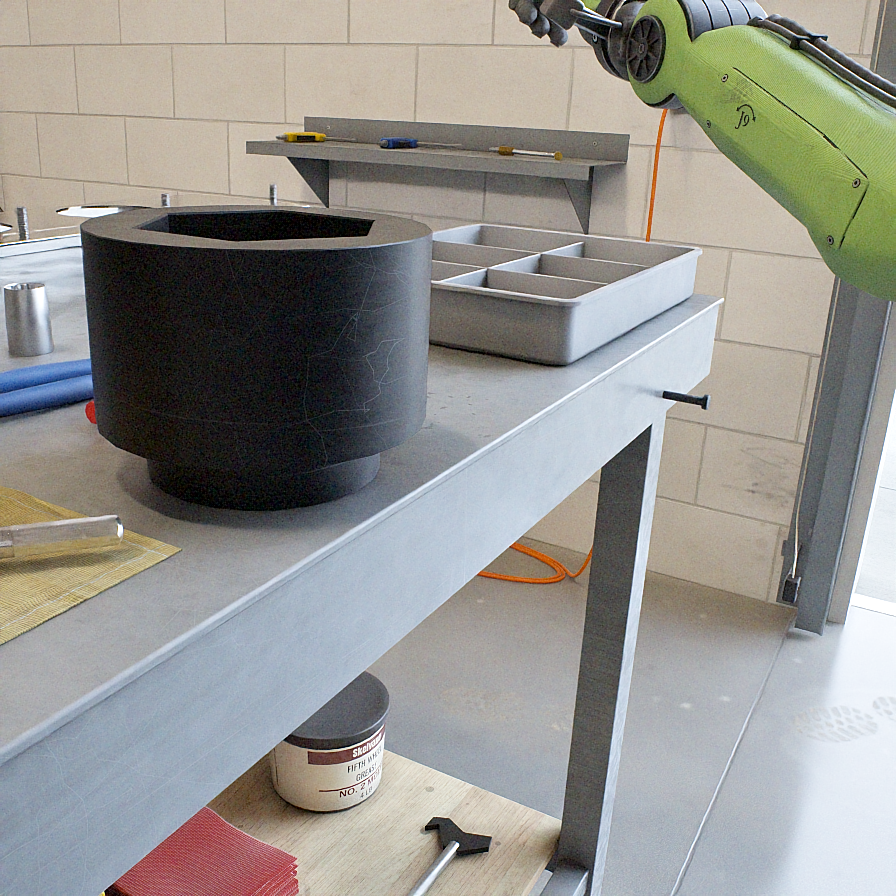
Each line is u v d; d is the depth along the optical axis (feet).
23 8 9.412
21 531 1.162
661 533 7.597
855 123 1.407
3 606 1.096
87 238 1.288
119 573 1.186
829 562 6.649
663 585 7.528
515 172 6.509
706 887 4.568
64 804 0.964
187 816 1.155
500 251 3.028
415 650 6.493
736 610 7.190
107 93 9.171
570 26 1.783
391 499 1.452
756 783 5.312
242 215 1.579
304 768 3.951
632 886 4.562
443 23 7.270
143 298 1.231
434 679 6.174
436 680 6.165
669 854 4.772
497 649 6.548
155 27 8.653
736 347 6.879
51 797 0.946
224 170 8.727
